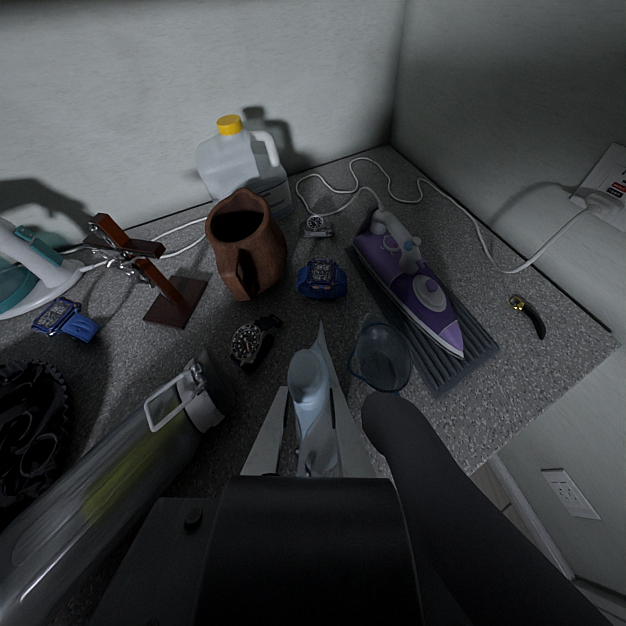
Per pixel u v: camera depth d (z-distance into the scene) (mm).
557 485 593
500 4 415
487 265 487
